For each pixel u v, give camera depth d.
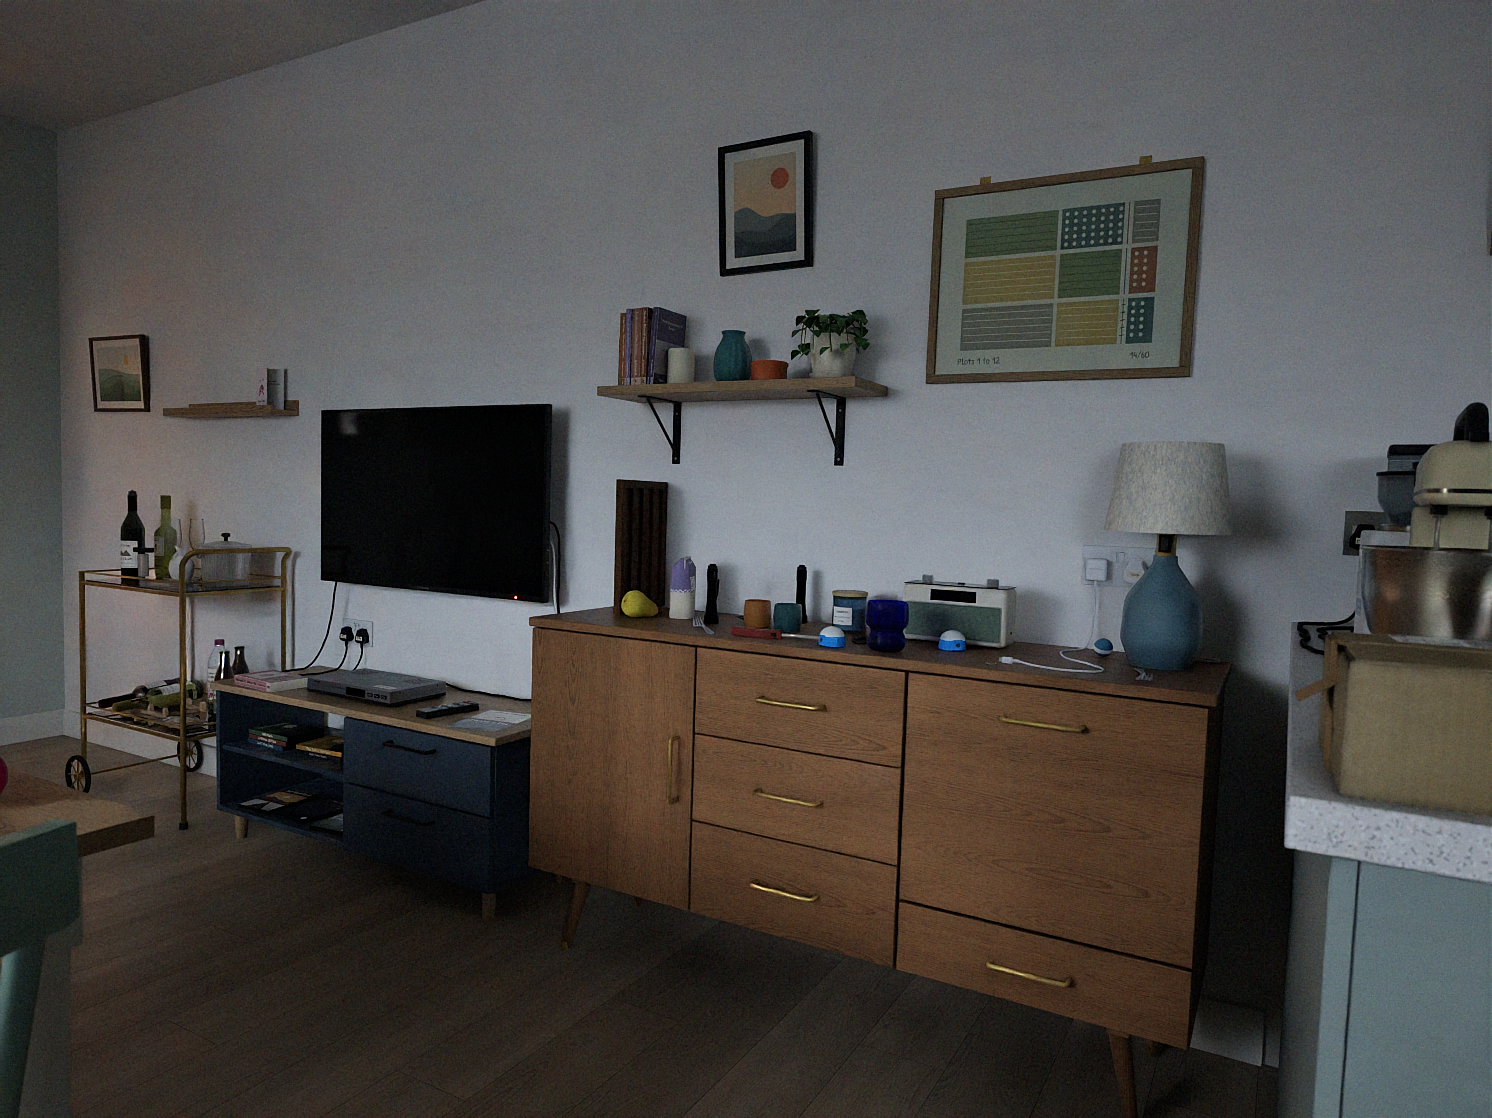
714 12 2.528
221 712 3.060
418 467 2.987
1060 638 2.159
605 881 2.273
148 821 1.071
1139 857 1.687
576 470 2.816
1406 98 1.809
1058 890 1.757
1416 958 0.689
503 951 2.380
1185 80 1.990
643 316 2.484
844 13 2.351
